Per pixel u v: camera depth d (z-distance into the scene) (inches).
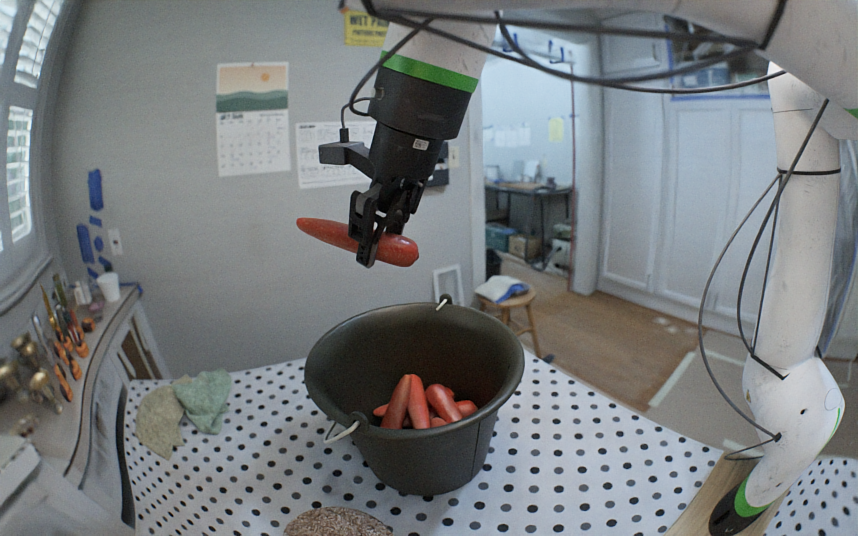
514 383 13.87
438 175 61.48
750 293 58.17
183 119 36.65
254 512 9.35
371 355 20.52
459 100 11.48
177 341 37.03
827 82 3.64
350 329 19.67
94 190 26.61
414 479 13.10
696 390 47.32
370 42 52.37
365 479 14.93
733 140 60.87
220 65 38.78
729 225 63.54
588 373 60.49
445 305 22.54
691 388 48.38
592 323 81.00
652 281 83.53
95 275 26.86
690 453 13.70
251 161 43.77
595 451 16.61
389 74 10.74
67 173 21.91
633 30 5.05
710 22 4.90
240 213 43.55
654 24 73.27
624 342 69.95
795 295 9.20
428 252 63.87
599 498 12.50
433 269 64.93
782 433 5.81
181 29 33.63
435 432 10.90
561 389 23.85
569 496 13.20
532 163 155.97
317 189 50.51
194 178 38.76
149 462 7.25
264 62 42.81
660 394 49.27
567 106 135.14
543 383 24.91
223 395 19.74
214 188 40.81
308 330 51.17
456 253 67.73
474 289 70.68
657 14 72.41
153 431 11.05
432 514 12.56
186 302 38.48
